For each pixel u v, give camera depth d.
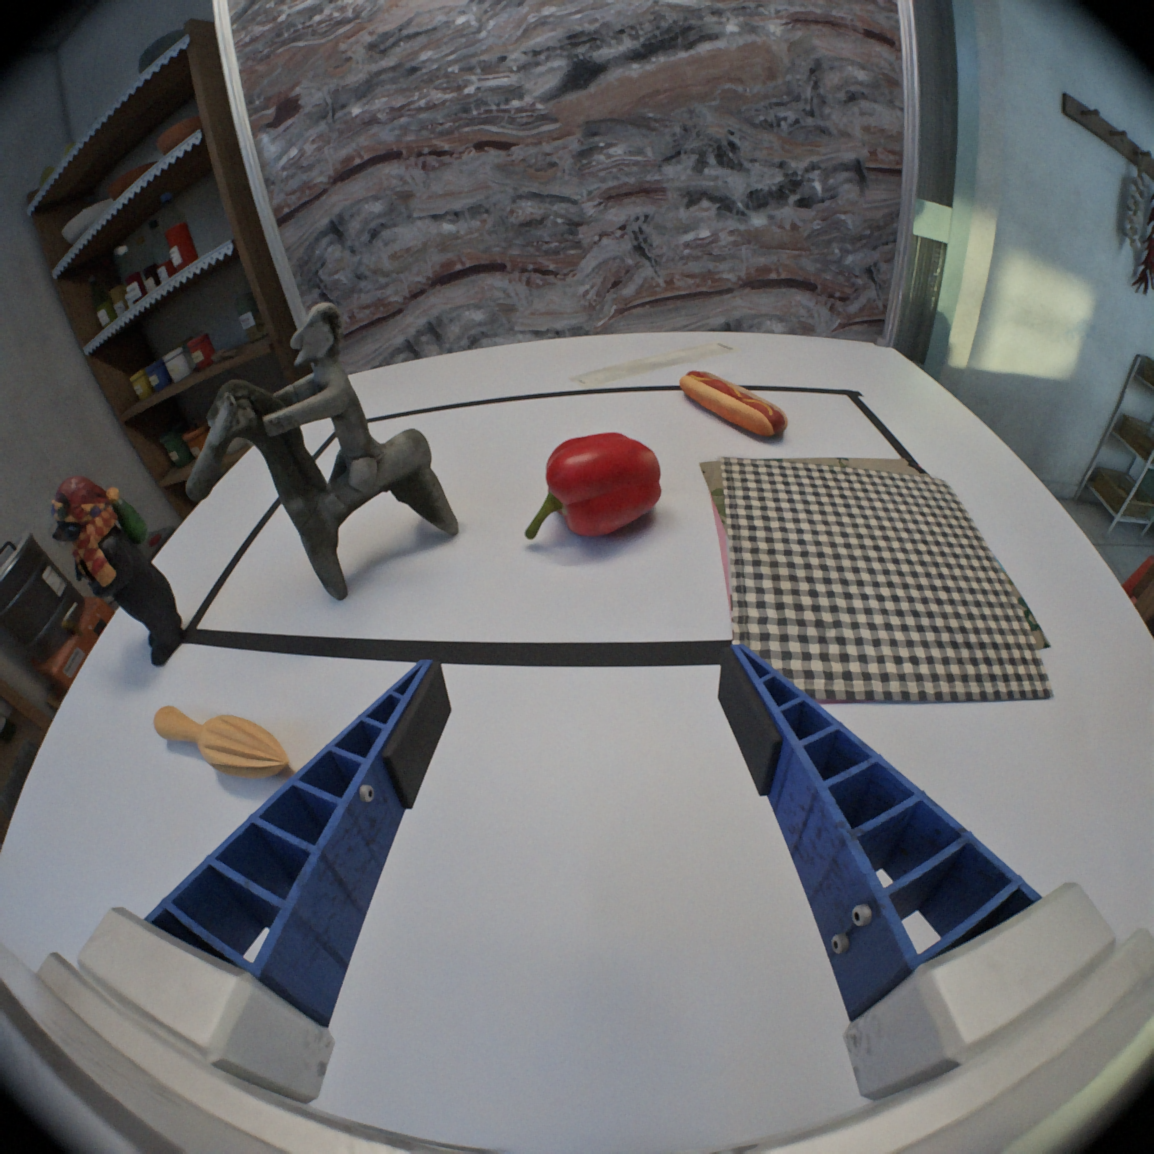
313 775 0.062
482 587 0.315
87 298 0.774
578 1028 0.128
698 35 0.305
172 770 0.224
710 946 0.148
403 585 0.327
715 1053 0.112
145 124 0.461
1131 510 0.960
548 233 0.573
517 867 0.185
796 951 0.138
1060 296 0.727
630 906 0.167
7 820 0.399
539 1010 0.135
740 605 0.272
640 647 0.265
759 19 0.263
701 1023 0.123
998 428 1.161
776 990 0.127
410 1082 0.107
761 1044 0.111
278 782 0.220
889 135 0.354
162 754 0.233
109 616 0.896
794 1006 0.120
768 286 0.597
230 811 0.206
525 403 0.525
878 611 0.252
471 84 0.385
